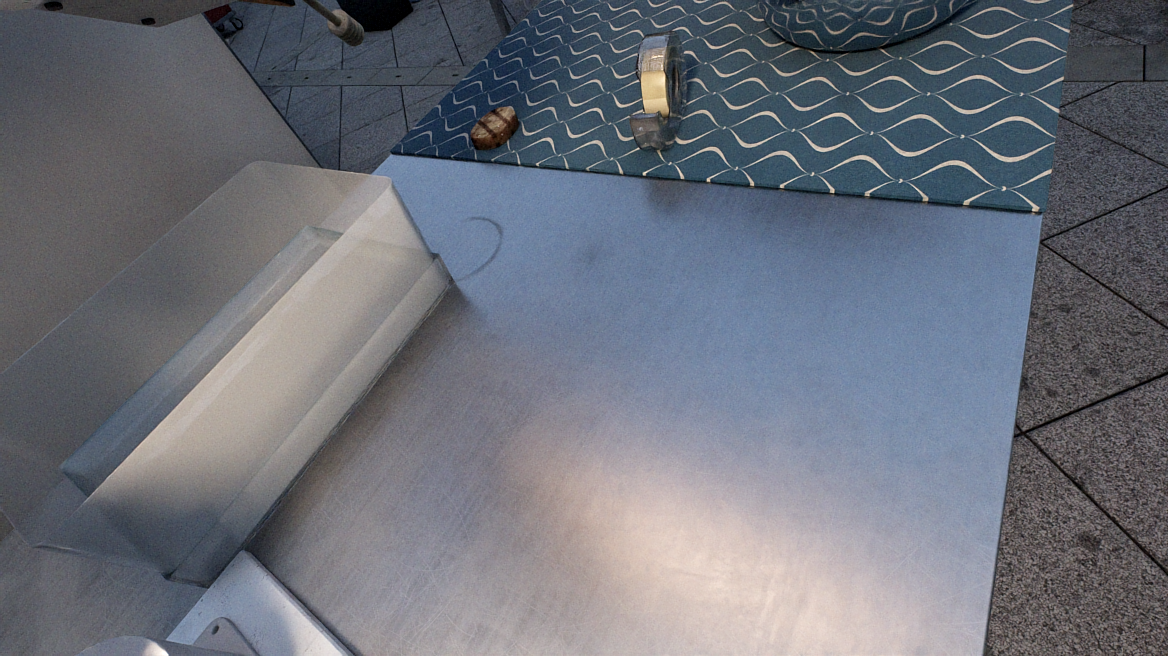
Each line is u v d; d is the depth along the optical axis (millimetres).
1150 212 1296
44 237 1474
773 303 393
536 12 874
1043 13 500
